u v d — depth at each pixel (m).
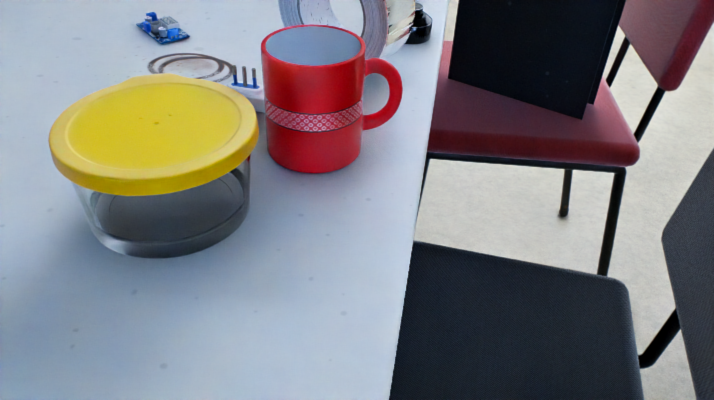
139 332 0.364
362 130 0.512
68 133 0.399
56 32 0.700
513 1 1.105
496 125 1.120
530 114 1.156
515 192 1.751
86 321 0.369
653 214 1.691
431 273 0.812
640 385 0.690
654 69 1.059
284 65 0.442
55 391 0.330
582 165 1.125
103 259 0.411
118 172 0.365
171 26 0.702
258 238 0.433
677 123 2.092
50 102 0.574
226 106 0.433
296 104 0.458
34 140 0.523
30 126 0.540
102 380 0.337
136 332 0.364
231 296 0.389
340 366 0.349
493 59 1.184
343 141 0.486
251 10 0.771
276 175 0.494
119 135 0.400
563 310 0.767
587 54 1.078
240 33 0.714
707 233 0.606
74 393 0.330
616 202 1.167
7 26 0.709
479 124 1.121
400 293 0.396
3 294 0.384
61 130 0.400
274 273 0.406
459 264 0.827
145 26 0.697
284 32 0.491
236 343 0.360
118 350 0.353
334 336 0.366
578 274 0.820
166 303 0.382
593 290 0.797
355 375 0.345
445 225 1.626
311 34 0.502
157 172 0.366
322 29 0.499
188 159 0.380
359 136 0.504
